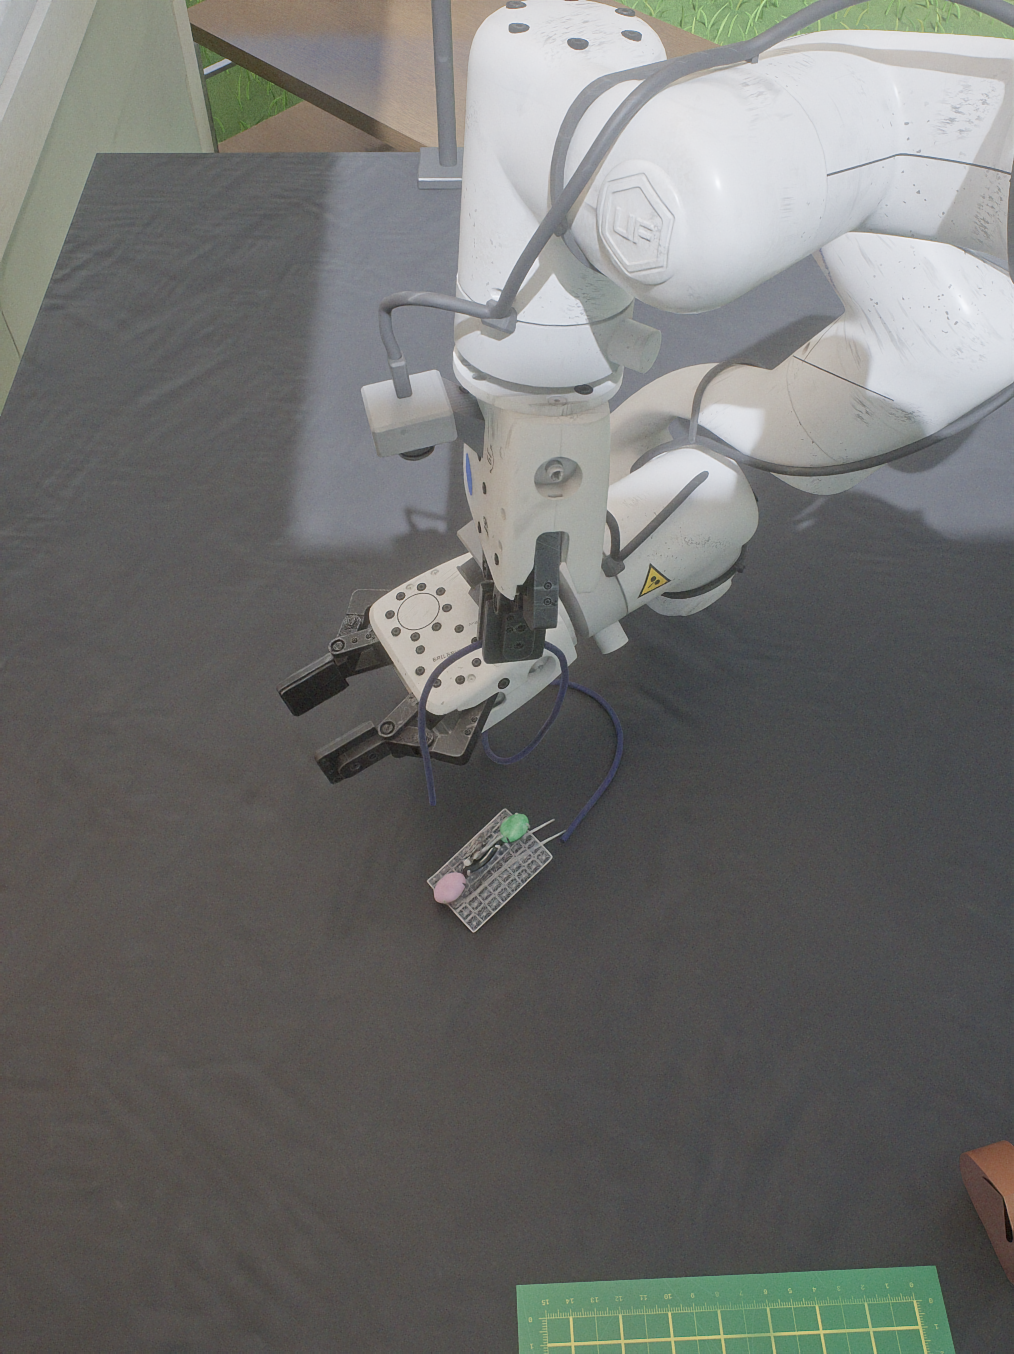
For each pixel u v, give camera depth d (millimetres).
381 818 883
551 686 951
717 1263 710
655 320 1209
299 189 1345
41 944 828
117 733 928
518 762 910
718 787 897
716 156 431
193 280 1251
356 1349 685
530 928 833
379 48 2445
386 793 896
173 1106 764
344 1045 786
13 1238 720
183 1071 777
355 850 868
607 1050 783
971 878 853
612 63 475
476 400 604
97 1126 758
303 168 1368
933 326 686
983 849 866
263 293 1238
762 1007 799
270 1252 715
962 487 1073
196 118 2419
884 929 831
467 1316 695
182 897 848
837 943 825
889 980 810
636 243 454
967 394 706
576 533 598
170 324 1211
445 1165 743
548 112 472
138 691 950
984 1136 751
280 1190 735
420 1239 718
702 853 865
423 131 2267
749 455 798
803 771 904
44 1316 696
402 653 810
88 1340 689
